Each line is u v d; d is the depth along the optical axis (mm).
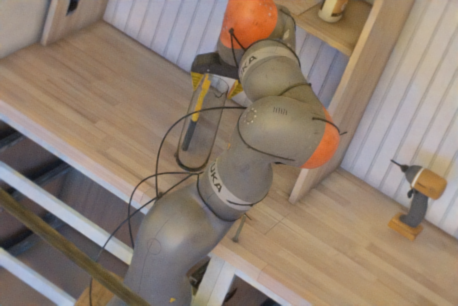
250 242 3568
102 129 3769
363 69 3619
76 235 4595
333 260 3622
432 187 3658
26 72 3876
